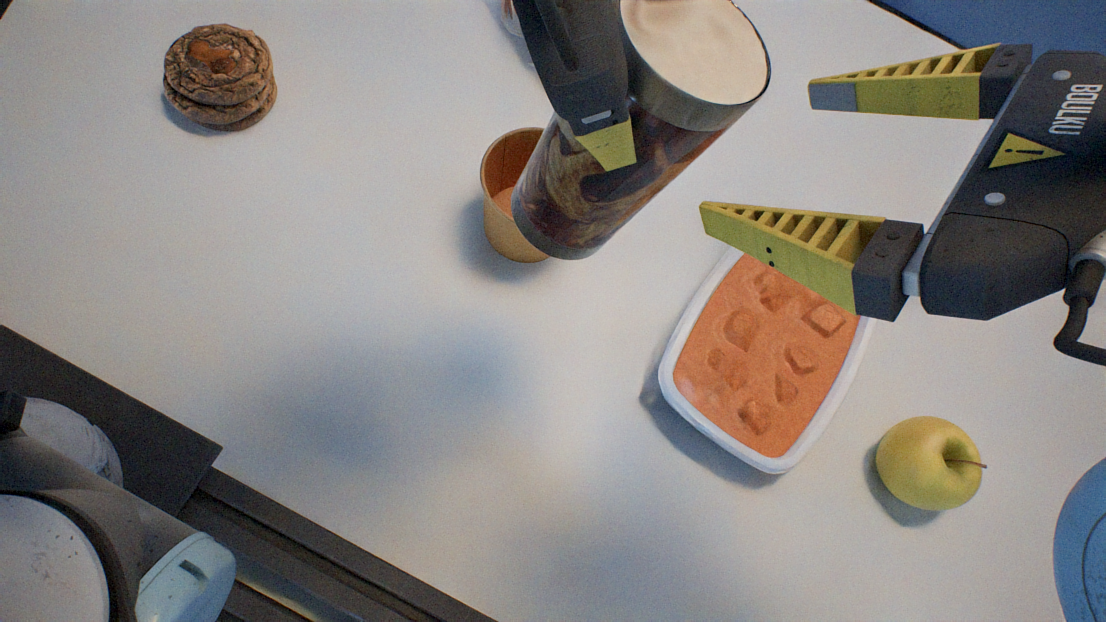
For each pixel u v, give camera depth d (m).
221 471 0.489
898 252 0.226
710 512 0.580
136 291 0.564
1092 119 0.235
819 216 0.256
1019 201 0.218
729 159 0.726
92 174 0.595
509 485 0.560
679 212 0.689
